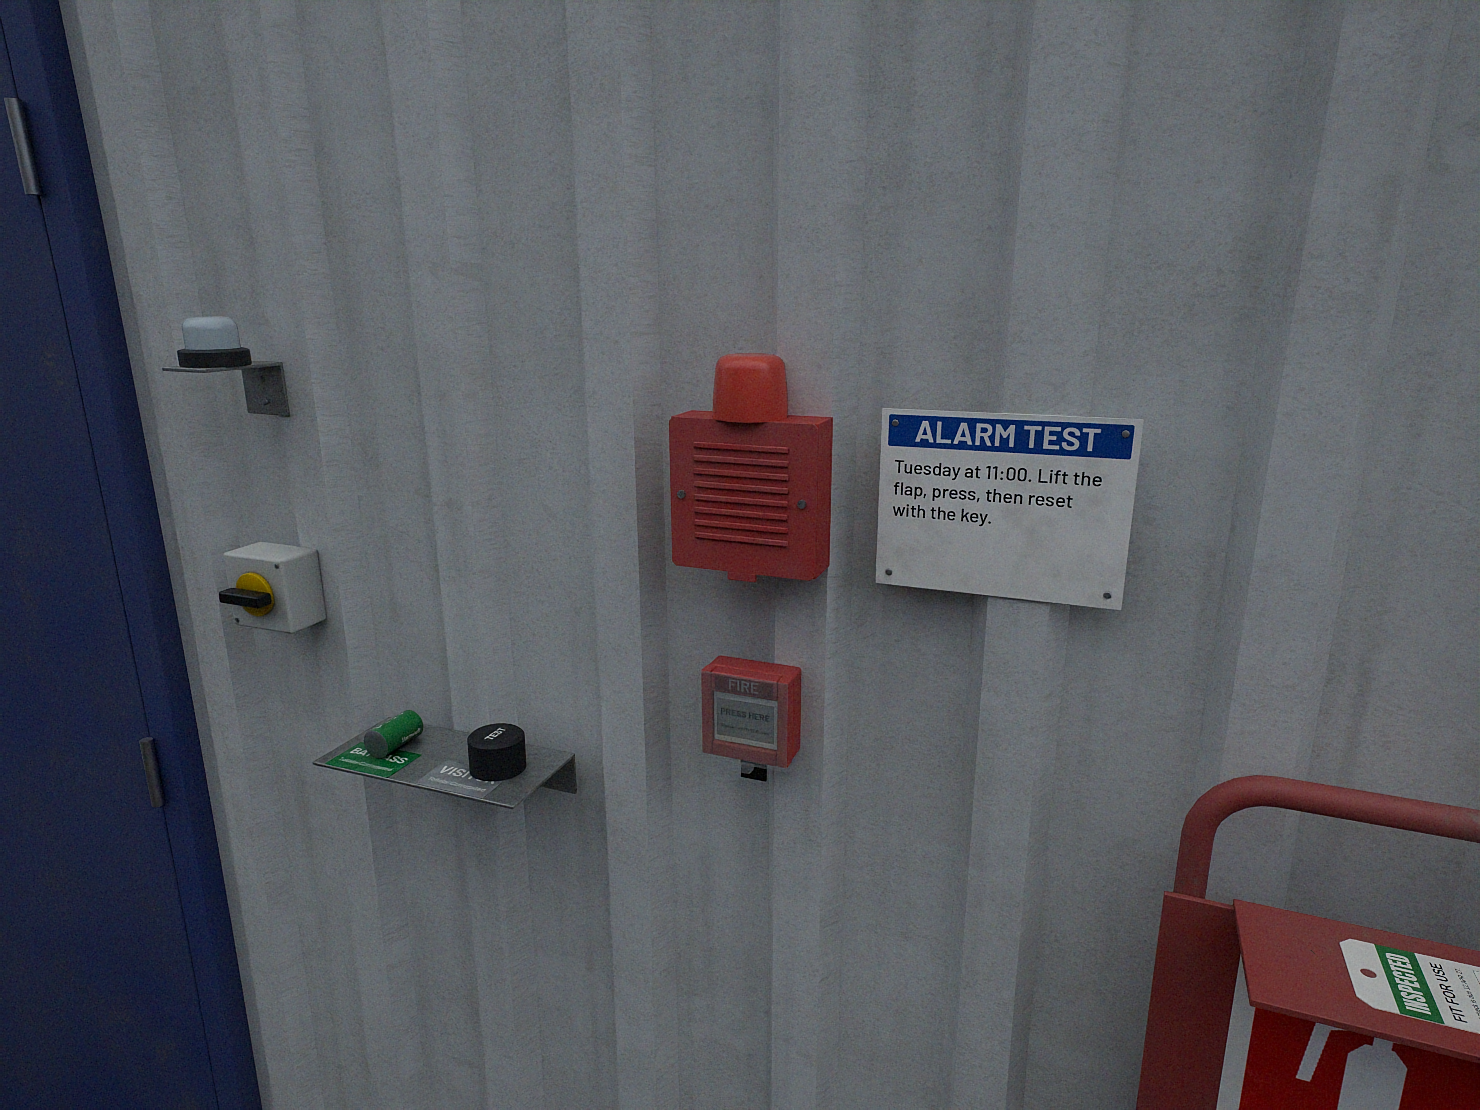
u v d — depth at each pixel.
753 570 0.867
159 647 1.275
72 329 1.172
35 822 1.488
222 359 0.999
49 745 1.421
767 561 0.859
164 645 1.281
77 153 1.119
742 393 0.816
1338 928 0.740
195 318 0.996
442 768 1.031
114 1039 1.569
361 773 1.026
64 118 1.103
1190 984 0.801
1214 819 0.764
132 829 1.402
